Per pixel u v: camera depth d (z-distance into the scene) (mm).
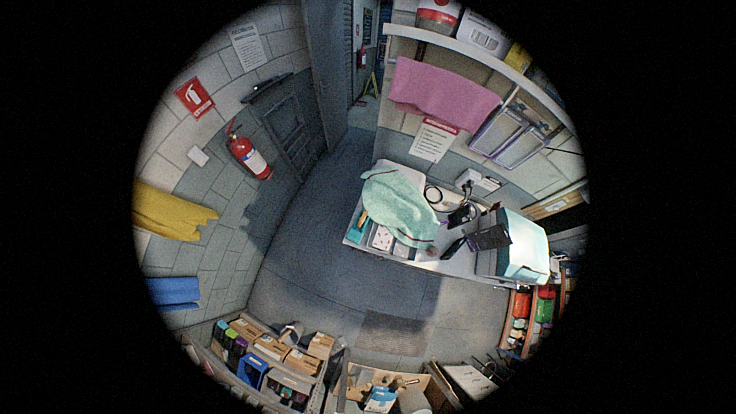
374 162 736
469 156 463
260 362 573
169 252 380
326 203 1676
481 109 189
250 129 763
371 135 2193
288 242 1471
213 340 590
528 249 367
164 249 350
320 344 897
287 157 1201
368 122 2350
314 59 779
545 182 330
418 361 957
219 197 702
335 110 1548
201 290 594
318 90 1056
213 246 710
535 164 311
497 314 1103
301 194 1718
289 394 462
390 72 308
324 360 870
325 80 1067
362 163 1936
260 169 853
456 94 191
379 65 2477
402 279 1355
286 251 1429
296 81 923
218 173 647
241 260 1026
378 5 1165
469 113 207
